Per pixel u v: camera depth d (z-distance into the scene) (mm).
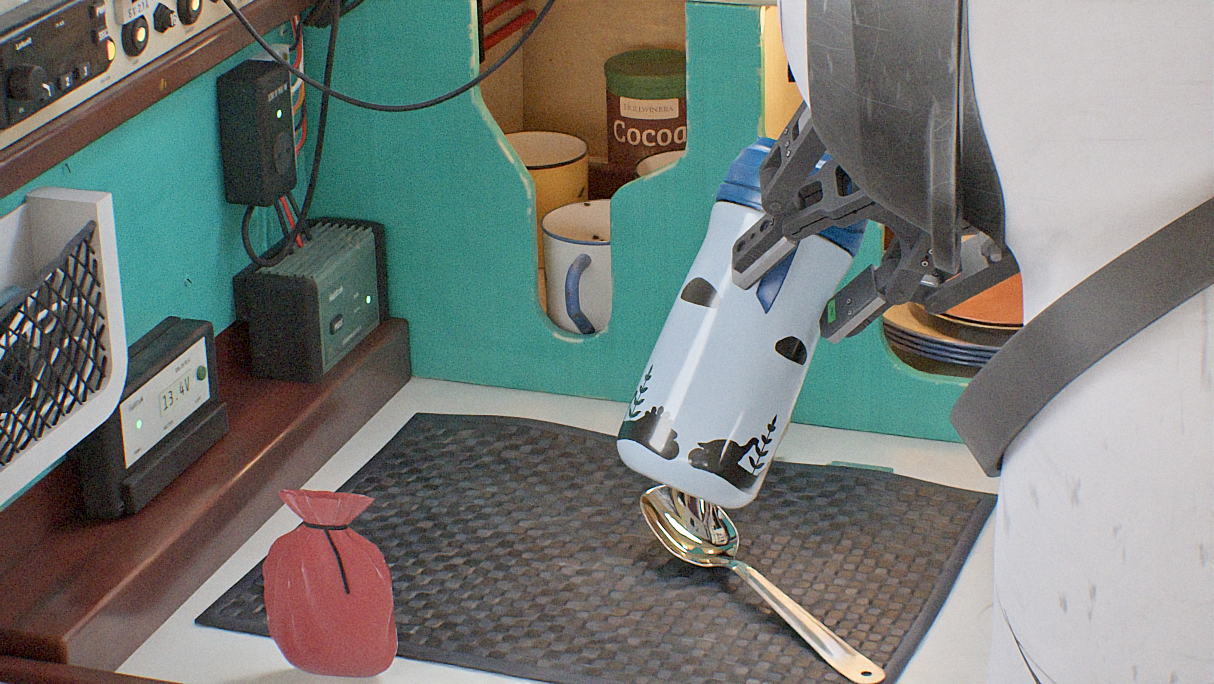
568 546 1571
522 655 1453
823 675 1425
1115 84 604
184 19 1569
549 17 2148
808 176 1182
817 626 1459
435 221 1764
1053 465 616
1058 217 619
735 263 1225
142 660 1464
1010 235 632
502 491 1641
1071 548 620
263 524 1613
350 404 1718
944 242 630
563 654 1453
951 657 1446
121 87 1498
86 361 1438
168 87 1544
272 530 1607
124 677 1379
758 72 1649
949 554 1550
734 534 1552
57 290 1458
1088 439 601
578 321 1759
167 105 1587
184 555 1517
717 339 1244
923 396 1693
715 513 1565
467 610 1500
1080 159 613
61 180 1480
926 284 1236
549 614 1495
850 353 1699
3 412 1409
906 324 1755
